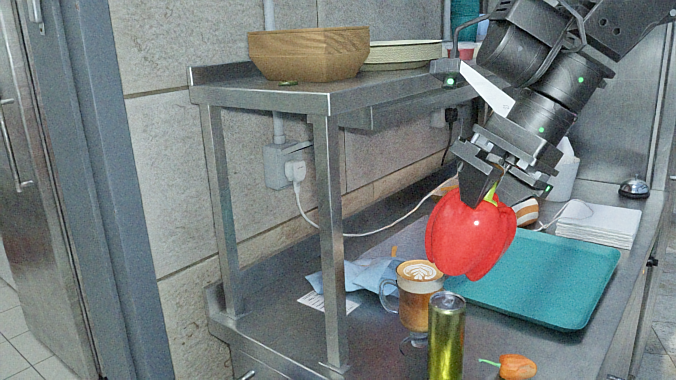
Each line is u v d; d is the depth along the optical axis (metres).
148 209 0.831
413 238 1.198
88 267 0.923
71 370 2.157
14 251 2.174
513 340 0.802
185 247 0.904
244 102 0.715
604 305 0.883
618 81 1.445
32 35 0.806
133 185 0.796
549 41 0.426
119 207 0.783
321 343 0.822
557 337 0.802
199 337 0.962
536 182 0.460
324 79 0.723
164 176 0.845
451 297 0.698
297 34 0.712
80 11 0.687
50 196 1.767
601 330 0.812
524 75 0.440
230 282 0.885
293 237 1.135
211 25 0.870
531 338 0.804
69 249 1.864
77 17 0.687
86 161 0.782
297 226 1.140
